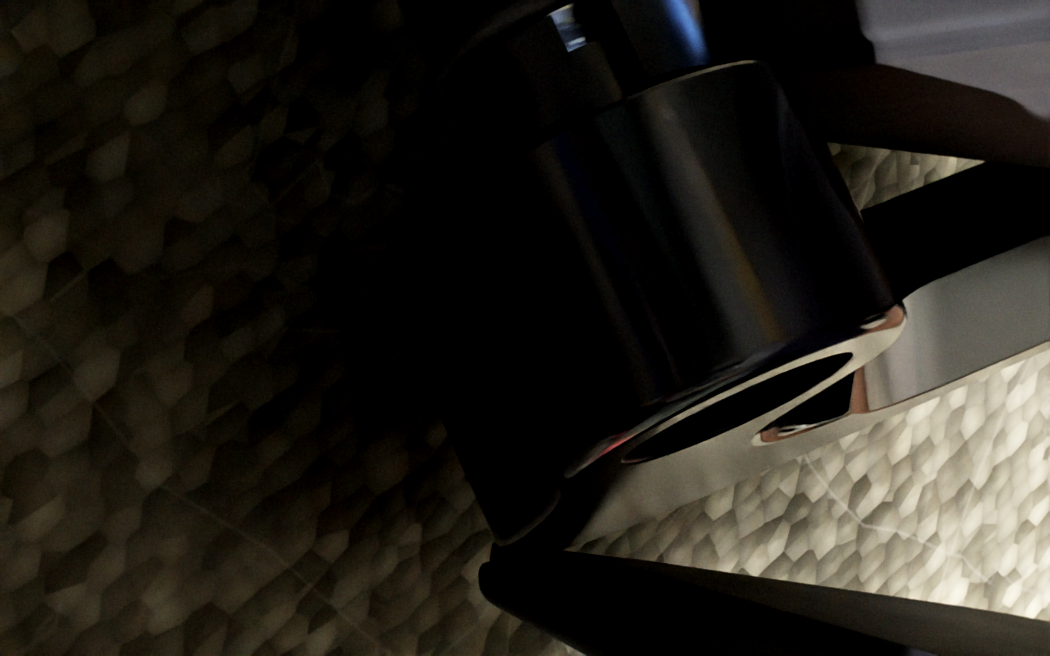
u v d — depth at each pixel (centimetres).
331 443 14.5
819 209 12.2
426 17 12.7
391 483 15.0
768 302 11.9
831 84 13.4
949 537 19.7
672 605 13.3
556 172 12.0
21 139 12.5
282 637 14.6
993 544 20.2
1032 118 13.7
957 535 19.8
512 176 12.1
